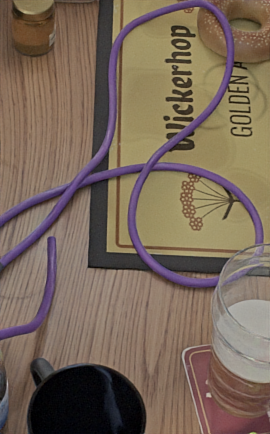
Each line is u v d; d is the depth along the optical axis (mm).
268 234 968
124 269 936
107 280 928
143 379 871
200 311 915
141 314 909
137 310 911
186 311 914
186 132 1026
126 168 993
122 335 895
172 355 887
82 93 1060
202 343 896
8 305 905
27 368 870
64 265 934
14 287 916
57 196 980
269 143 1035
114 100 1044
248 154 1025
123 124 1036
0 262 917
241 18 1141
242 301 827
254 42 1073
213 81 1081
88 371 762
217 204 985
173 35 1117
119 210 972
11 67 1075
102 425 809
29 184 986
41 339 887
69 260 937
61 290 918
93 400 793
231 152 1025
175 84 1074
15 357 875
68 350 883
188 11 1142
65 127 1031
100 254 941
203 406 859
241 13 1125
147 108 1052
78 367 756
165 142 1026
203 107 1058
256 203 989
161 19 1131
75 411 802
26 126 1029
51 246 935
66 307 908
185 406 859
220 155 1021
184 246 953
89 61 1088
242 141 1034
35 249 942
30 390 858
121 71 1080
